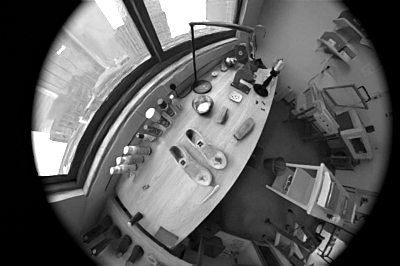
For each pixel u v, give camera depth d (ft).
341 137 1.625
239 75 1.609
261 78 2.155
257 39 2.908
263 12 1.507
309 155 3.718
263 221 2.475
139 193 1.035
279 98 4.744
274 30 1.984
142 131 1.362
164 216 0.925
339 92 1.514
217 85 1.933
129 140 1.129
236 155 1.401
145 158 1.306
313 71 2.137
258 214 2.684
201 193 1.159
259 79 2.126
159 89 1.234
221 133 1.530
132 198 0.963
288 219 2.278
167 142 1.442
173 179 1.220
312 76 2.350
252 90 1.930
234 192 3.221
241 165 1.340
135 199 0.968
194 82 1.785
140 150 1.040
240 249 1.522
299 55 2.148
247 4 0.963
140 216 0.776
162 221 0.873
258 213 2.709
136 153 0.971
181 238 0.754
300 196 1.799
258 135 1.531
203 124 1.580
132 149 0.908
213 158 1.214
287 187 2.575
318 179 1.139
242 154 1.407
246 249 1.559
